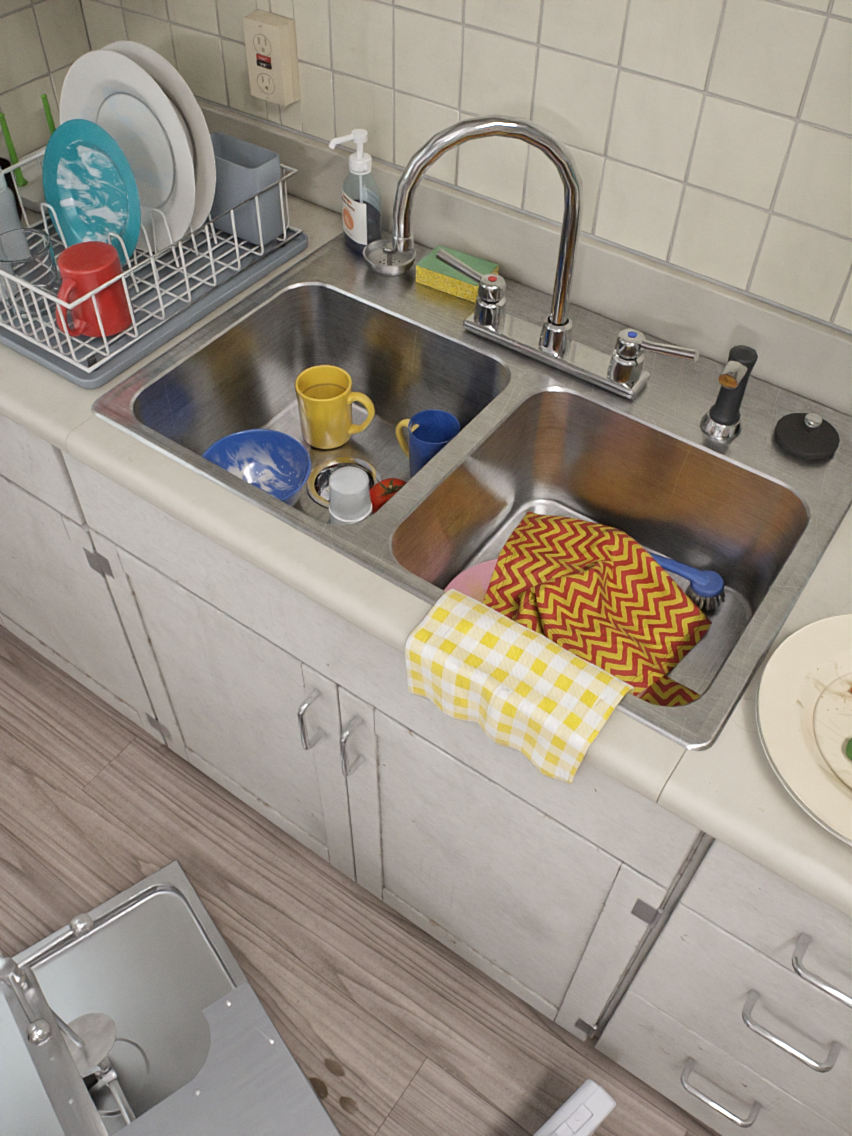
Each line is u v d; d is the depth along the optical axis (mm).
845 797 825
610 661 1148
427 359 1341
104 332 1240
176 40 1502
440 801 1214
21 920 1672
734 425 1155
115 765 1878
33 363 1248
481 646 954
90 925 1139
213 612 1253
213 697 1476
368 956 1644
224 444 1339
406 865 1437
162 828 1793
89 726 1935
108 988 1584
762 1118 1238
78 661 1806
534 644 950
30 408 1189
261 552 1043
